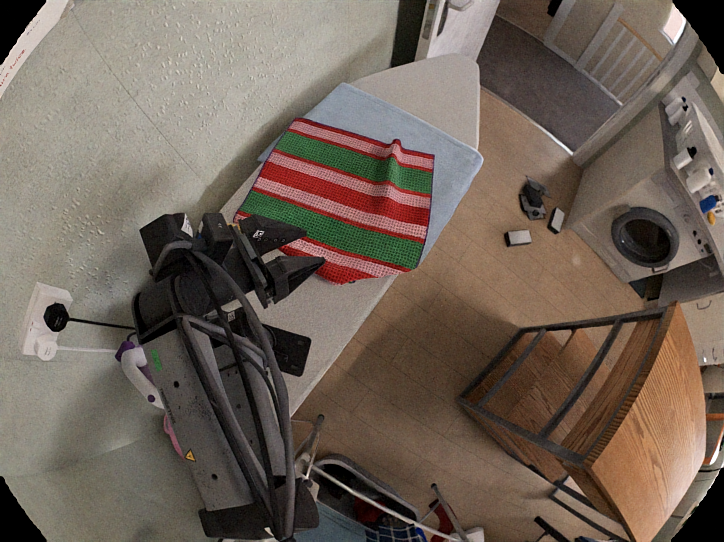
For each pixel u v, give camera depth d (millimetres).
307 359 536
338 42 631
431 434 1308
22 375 280
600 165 1398
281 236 424
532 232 1538
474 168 624
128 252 498
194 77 387
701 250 756
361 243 580
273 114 649
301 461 756
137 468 787
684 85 536
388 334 1411
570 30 1628
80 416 518
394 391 1354
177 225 322
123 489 624
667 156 692
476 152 629
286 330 546
